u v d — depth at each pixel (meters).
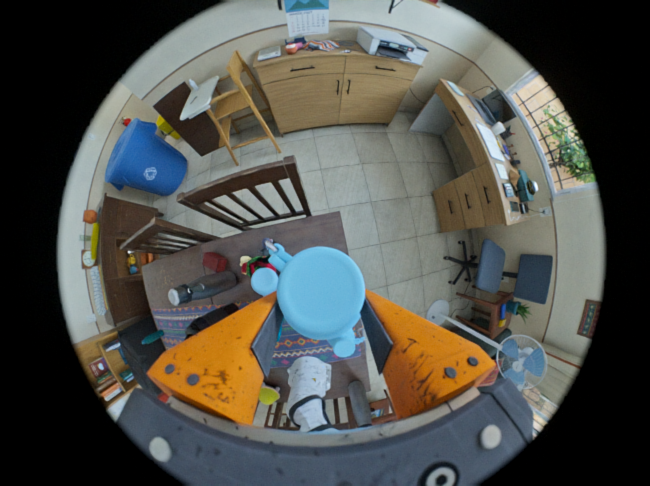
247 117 1.048
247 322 0.058
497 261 0.838
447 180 1.294
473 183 0.752
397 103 0.894
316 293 0.078
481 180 0.676
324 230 0.503
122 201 0.546
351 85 0.717
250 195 1.214
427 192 1.284
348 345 0.299
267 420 0.993
